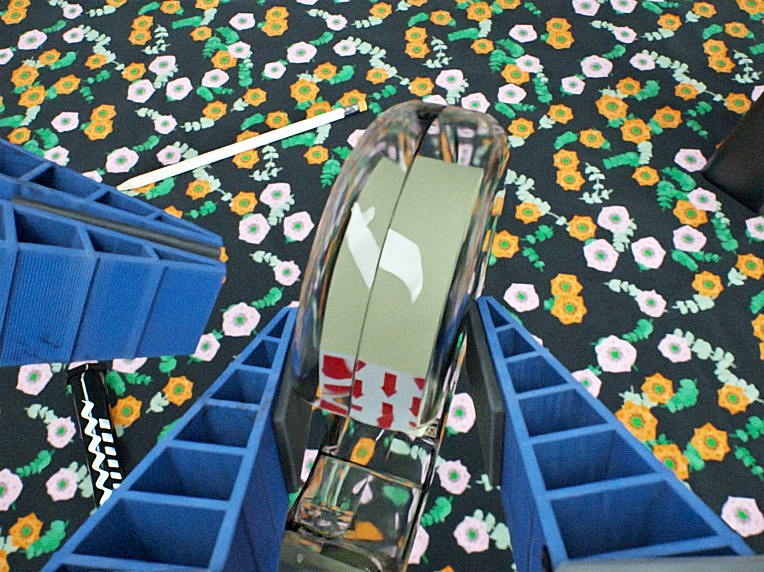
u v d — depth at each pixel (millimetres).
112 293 83
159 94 433
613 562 56
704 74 416
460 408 321
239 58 445
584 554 73
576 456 78
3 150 93
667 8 446
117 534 72
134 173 402
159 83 438
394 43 444
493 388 88
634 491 68
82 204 89
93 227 84
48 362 84
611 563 55
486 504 299
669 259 354
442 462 309
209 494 83
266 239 374
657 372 325
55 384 339
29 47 461
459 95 418
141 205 97
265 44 450
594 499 68
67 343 84
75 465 318
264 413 84
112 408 331
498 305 108
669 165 384
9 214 77
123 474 304
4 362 81
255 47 449
